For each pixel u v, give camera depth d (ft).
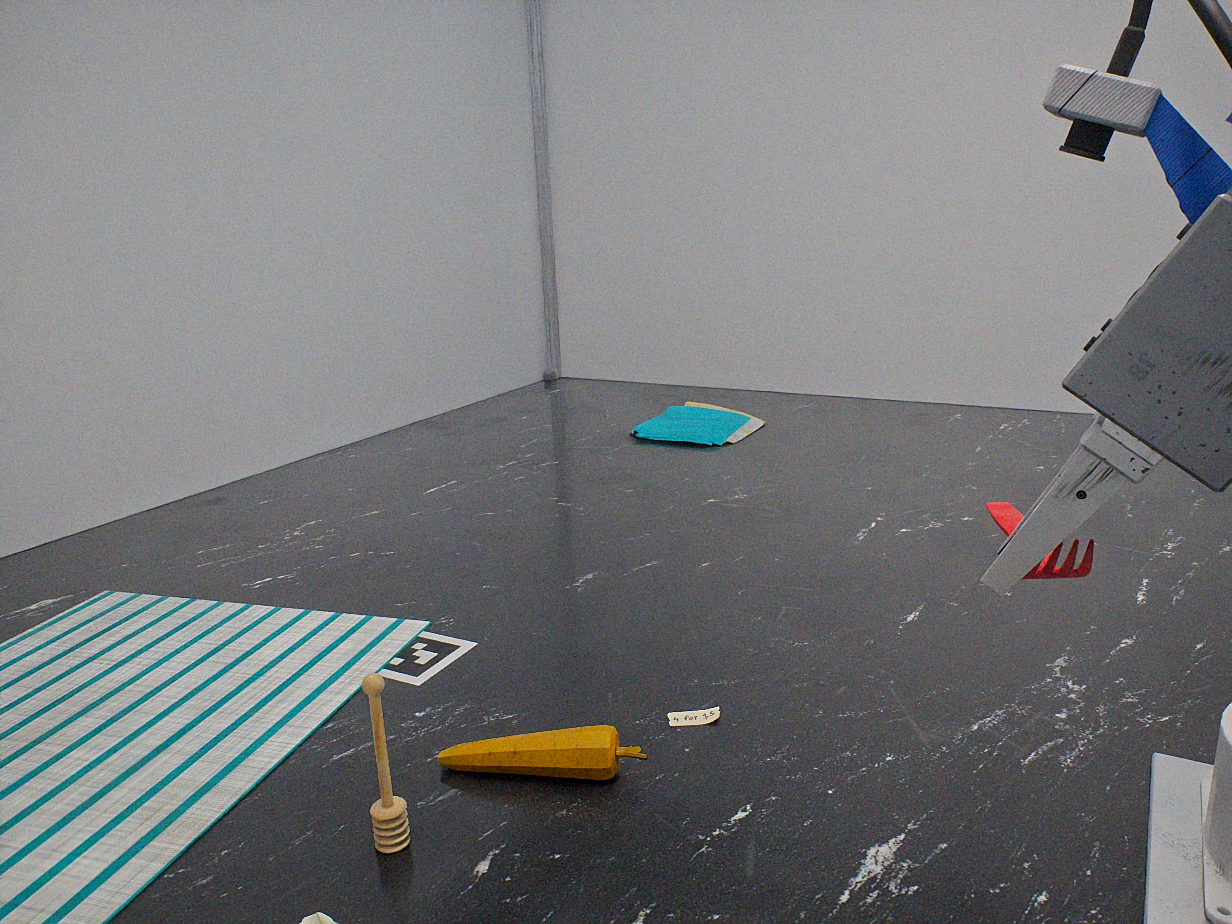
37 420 3.474
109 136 3.597
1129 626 2.554
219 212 4.044
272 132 4.236
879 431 4.663
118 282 3.687
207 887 1.711
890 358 5.263
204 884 1.719
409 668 2.483
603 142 5.780
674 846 1.768
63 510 3.593
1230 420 1.020
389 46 4.797
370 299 4.865
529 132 5.895
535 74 5.813
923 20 4.735
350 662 2.520
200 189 3.954
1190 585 2.791
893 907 1.598
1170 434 1.052
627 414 5.239
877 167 5.029
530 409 5.460
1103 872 1.658
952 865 1.690
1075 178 4.590
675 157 5.576
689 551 3.212
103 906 1.668
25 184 3.353
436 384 5.381
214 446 4.144
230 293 4.134
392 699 2.333
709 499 3.743
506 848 1.782
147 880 1.728
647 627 2.663
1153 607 2.659
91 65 3.510
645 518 3.555
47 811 1.941
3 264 3.317
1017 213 4.756
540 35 5.782
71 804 1.961
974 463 4.075
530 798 1.927
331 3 4.448
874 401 5.309
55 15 3.381
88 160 3.537
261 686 2.413
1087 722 2.114
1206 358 1.018
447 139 5.247
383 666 2.491
